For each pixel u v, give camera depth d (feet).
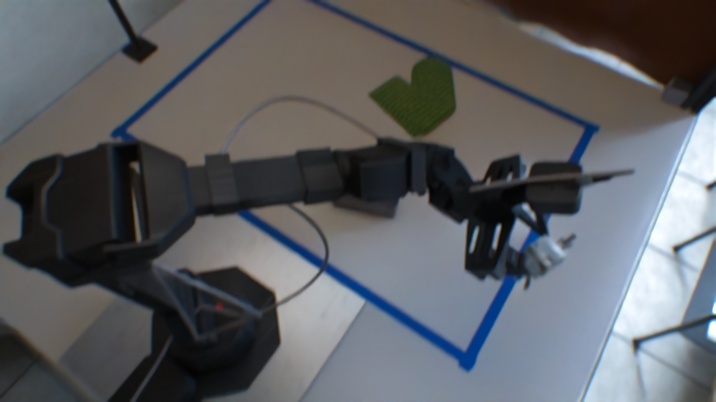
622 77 3.337
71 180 1.168
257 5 3.703
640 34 3.172
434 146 1.470
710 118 6.652
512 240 2.736
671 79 3.213
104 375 2.328
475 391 2.344
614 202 2.855
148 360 2.192
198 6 3.700
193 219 1.232
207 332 2.006
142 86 3.305
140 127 3.133
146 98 3.253
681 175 6.200
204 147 3.054
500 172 1.795
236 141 3.077
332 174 1.357
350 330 2.489
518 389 2.348
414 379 2.371
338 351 2.438
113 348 2.390
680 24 2.951
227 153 1.301
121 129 3.124
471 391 2.344
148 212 1.152
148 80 3.332
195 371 2.308
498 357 2.422
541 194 1.394
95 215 1.115
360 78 3.337
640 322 5.275
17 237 2.750
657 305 5.367
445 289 2.596
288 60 3.422
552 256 1.783
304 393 2.290
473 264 1.611
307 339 2.410
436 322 2.509
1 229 2.775
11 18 5.528
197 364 2.158
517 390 2.346
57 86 6.468
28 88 6.134
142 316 2.468
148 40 3.469
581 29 3.356
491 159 3.006
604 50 3.420
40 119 3.167
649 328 5.243
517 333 2.480
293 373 2.330
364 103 3.228
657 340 5.180
